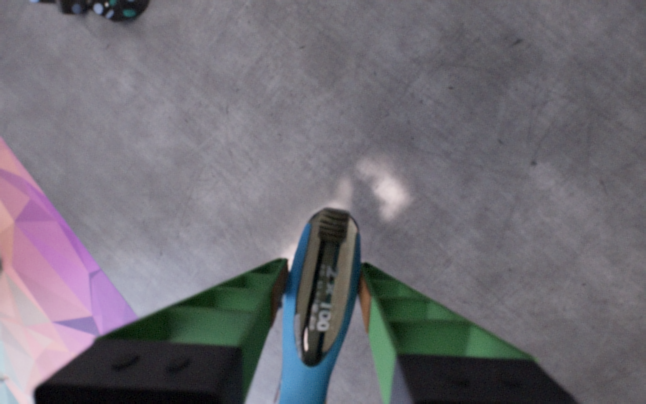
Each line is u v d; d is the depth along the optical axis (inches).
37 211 16.04
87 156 15.11
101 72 14.38
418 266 13.10
